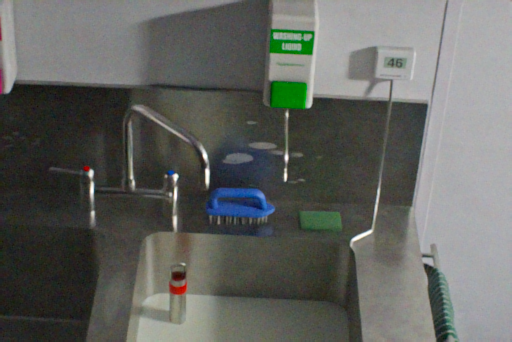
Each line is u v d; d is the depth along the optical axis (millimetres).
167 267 2665
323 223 2642
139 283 2576
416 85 2556
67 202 2678
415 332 2352
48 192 2708
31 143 2643
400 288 2470
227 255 2640
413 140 2618
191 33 2491
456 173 2694
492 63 2519
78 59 2534
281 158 2654
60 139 2635
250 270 2665
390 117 2583
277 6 2385
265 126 2604
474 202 2742
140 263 2579
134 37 2499
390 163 2657
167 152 2651
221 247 2627
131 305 2382
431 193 2729
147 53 2522
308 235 2616
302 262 2648
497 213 2760
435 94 2566
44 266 2671
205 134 2620
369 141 2622
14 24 2485
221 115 2589
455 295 2915
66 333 2730
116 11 2463
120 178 2696
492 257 2840
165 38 2499
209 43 2505
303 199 2722
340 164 2661
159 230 2604
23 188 2717
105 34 2496
